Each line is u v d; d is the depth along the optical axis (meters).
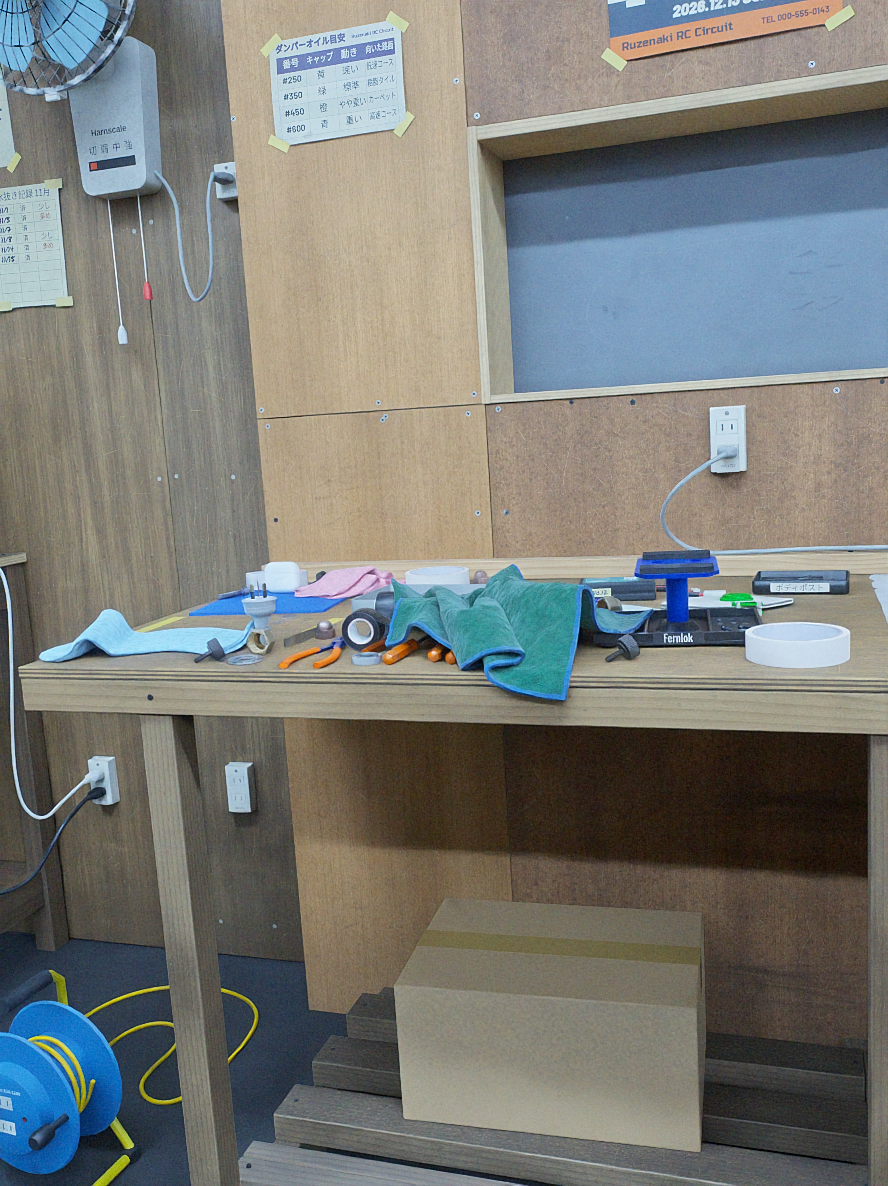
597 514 1.601
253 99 1.656
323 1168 1.347
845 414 1.474
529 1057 1.366
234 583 1.975
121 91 1.824
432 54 1.562
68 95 1.913
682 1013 1.304
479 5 1.531
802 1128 1.363
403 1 1.562
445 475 1.663
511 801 1.720
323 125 1.626
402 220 1.616
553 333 1.717
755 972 1.644
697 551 1.189
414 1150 1.398
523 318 1.728
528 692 1.009
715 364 1.650
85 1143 1.578
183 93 1.846
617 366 1.695
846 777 1.554
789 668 0.983
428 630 1.099
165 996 1.980
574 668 1.036
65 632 2.107
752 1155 1.319
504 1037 1.370
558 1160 1.336
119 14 1.708
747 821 1.609
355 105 1.606
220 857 2.084
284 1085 1.688
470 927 1.543
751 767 1.594
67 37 1.681
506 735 1.703
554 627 1.039
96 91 1.838
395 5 1.567
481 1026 1.376
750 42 1.433
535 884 1.731
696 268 1.635
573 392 1.578
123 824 2.142
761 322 1.620
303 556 1.759
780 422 1.501
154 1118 1.626
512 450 1.624
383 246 1.632
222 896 2.098
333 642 1.205
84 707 1.188
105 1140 1.582
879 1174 1.007
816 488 1.501
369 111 1.601
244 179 1.682
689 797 1.630
